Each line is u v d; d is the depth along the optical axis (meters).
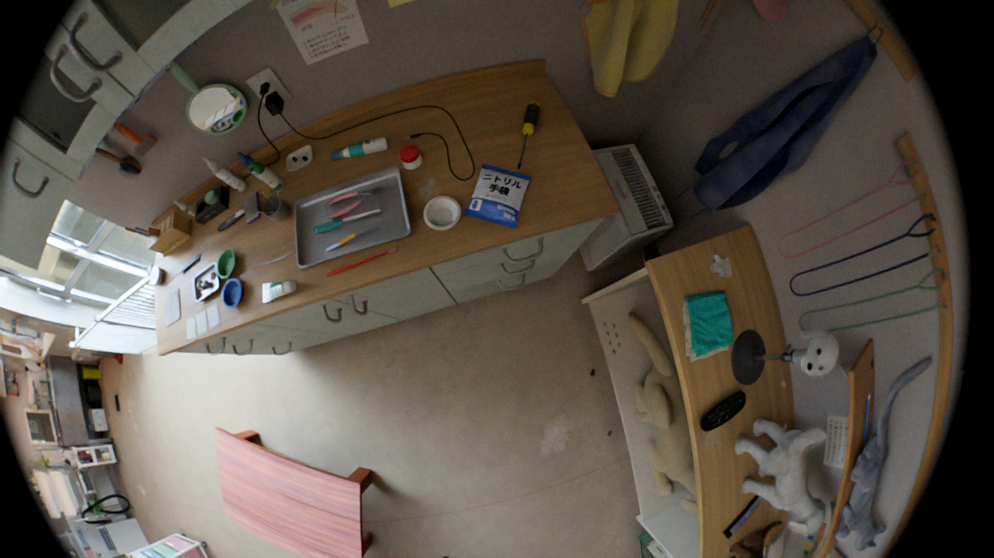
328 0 0.373
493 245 0.638
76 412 0.836
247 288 0.630
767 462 0.473
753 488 0.531
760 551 0.417
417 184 0.663
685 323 0.702
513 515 1.244
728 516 0.567
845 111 0.249
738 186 0.684
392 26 0.496
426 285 0.866
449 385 1.390
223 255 0.634
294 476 1.054
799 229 0.523
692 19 0.533
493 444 1.327
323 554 0.963
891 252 0.219
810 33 0.223
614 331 1.340
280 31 0.392
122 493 1.111
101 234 0.680
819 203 0.452
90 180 0.323
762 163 0.560
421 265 0.627
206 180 0.663
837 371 0.435
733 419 0.642
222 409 1.373
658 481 1.113
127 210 0.534
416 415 1.365
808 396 0.558
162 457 1.275
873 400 0.260
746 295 0.713
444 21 0.521
